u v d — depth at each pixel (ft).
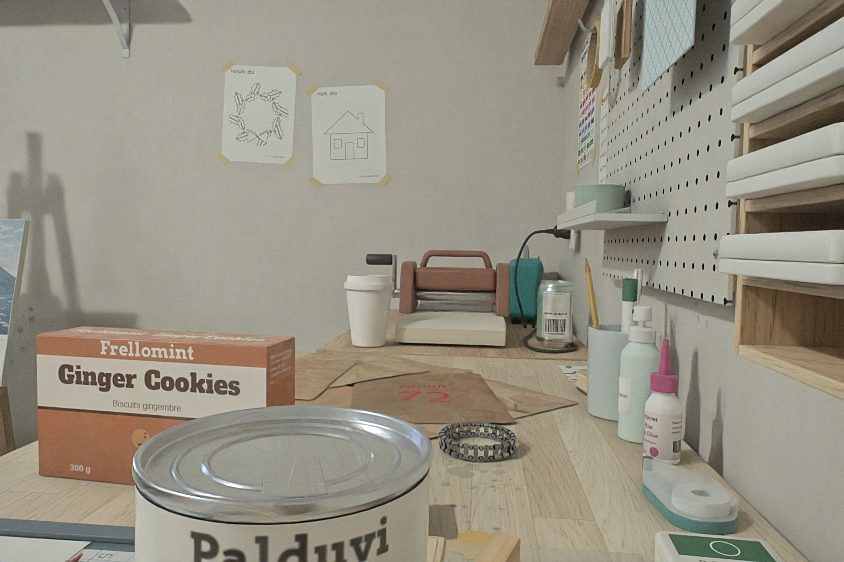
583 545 1.228
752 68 0.977
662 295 2.374
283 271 5.925
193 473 0.486
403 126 5.731
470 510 1.382
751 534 1.289
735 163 0.917
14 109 6.117
